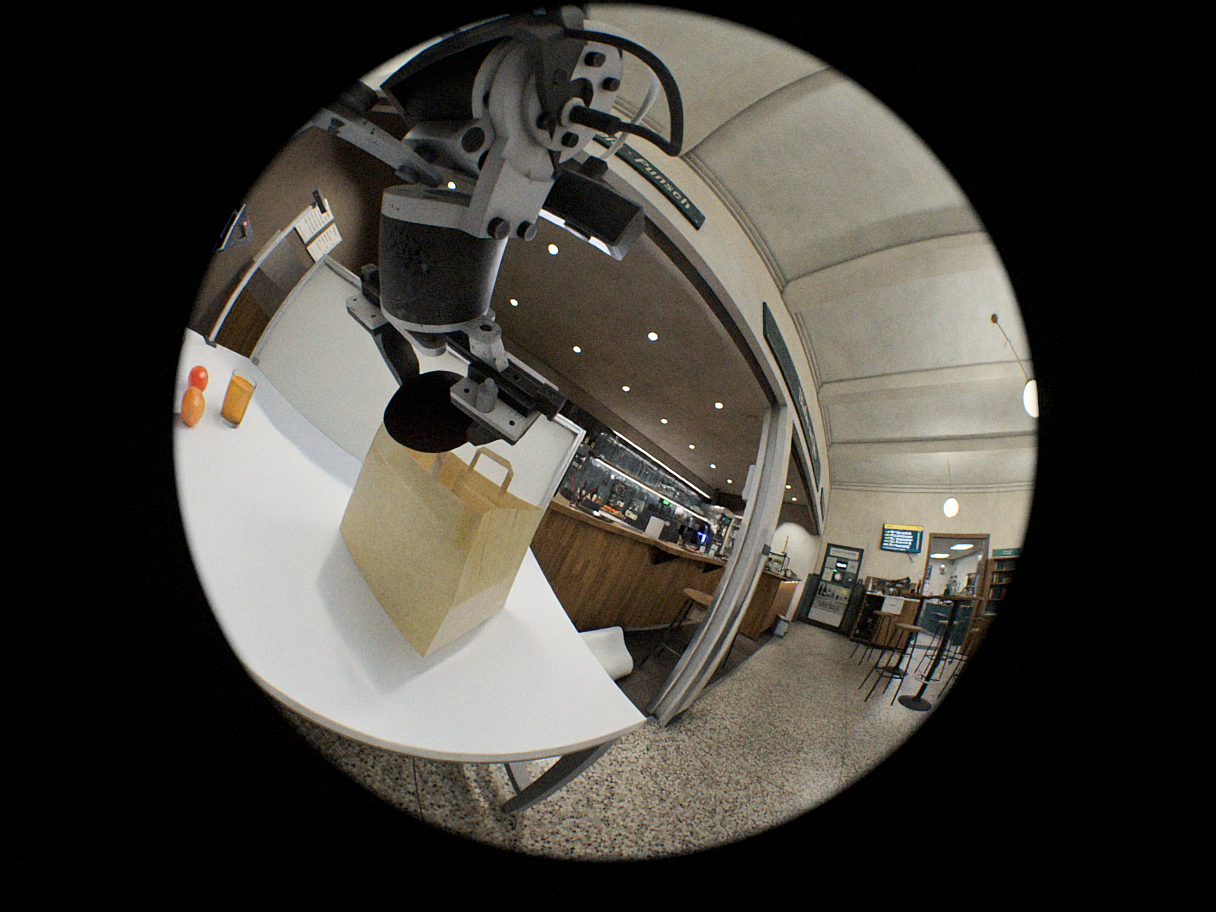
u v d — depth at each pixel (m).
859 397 1.589
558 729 0.122
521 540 0.353
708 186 0.916
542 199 0.052
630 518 1.997
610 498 3.605
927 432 1.129
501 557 0.297
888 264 0.509
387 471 0.237
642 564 1.449
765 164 0.609
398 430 0.111
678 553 1.342
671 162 0.687
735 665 1.123
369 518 0.221
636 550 1.335
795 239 0.995
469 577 0.217
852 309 1.115
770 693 0.681
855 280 0.817
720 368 1.867
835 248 0.827
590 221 0.076
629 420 4.036
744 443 2.838
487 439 0.131
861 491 2.919
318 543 0.151
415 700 0.075
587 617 1.118
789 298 1.338
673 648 1.325
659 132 0.667
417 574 0.193
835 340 1.482
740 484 4.436
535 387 0.104
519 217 0.052
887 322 0.913
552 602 0.471
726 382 1.989
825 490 2.762
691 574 1.770
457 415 0.135
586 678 0.243
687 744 0.351
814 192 0.577
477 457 0.454
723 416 2.530
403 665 0.109
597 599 1.163
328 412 0.428
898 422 1.486
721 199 0.966
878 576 1.779
